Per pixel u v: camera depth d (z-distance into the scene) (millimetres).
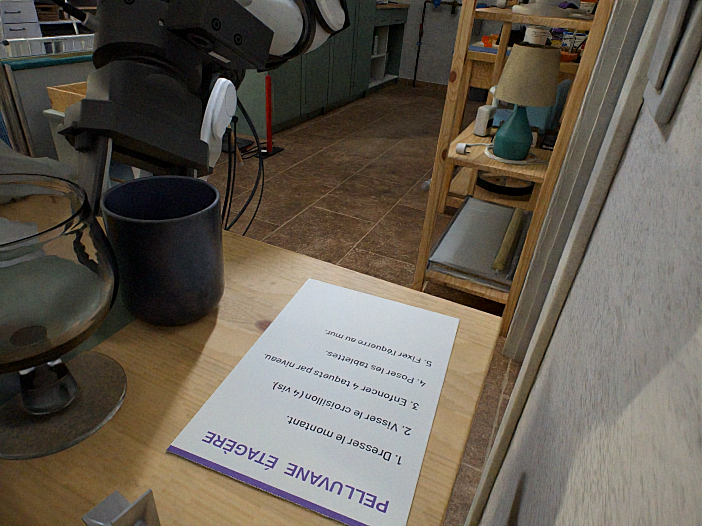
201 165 416
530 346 540
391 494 268
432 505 266
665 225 199
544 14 1366
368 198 2768
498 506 484
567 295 449
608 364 222
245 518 251
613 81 1151
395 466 284
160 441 288
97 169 346
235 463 278
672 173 213
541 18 1283
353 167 3202
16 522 241
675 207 193
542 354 487
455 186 2712
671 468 125
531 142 1574
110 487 261
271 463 279
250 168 3043
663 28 272
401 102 5046
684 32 240
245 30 351
